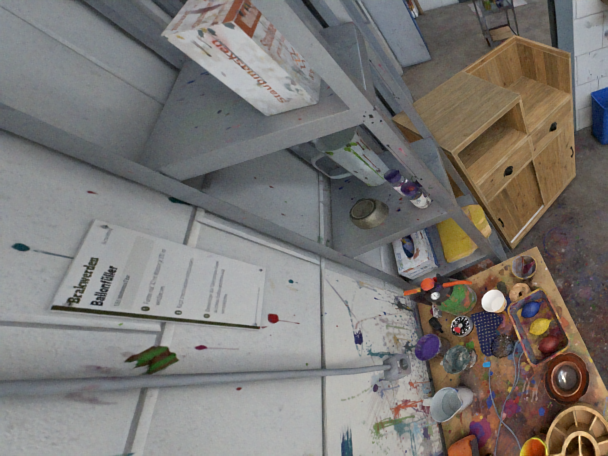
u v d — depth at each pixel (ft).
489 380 2.941
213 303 1.411
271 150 1.486
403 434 2.240
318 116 1.481
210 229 1.568
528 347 3.011
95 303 1.050
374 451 1.911
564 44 6.381
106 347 1.035
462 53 11.813
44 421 0.858
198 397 1.211
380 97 6.222
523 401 2.843
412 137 4.160
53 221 1.050
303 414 1.594
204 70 1.772
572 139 6.615
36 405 0.858
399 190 2.559
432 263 3.398
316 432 1.618
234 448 1.247
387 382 2.334
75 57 1.338
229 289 1.510
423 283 2.580
